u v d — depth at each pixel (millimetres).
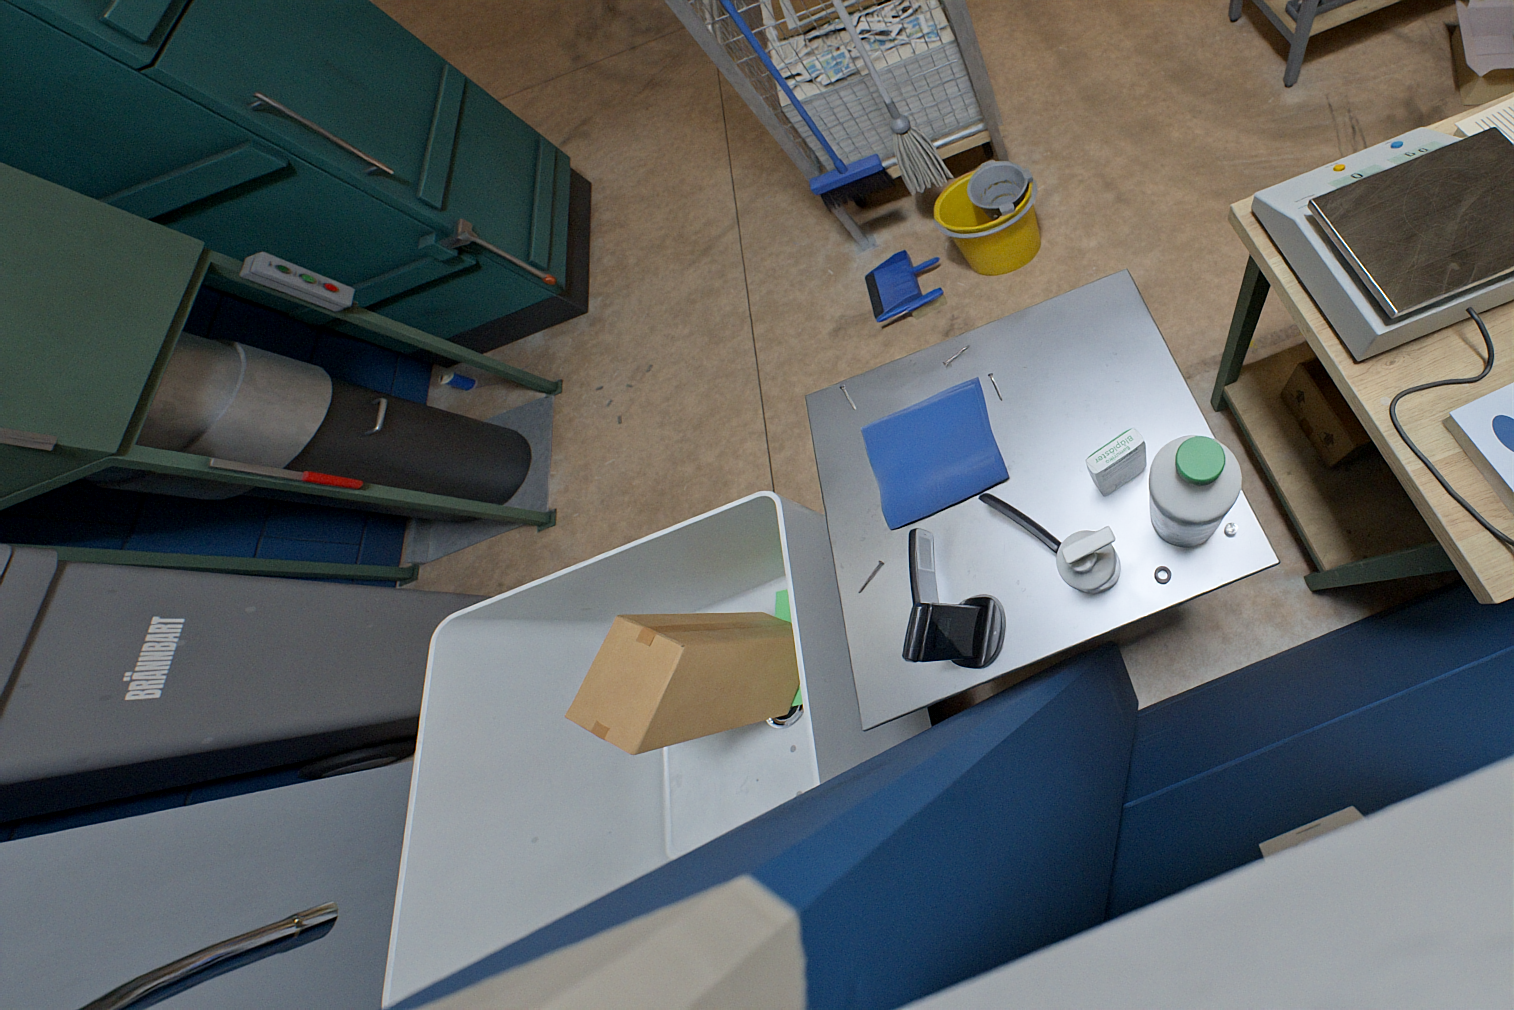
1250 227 812
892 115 1533
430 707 647
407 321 1842
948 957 194
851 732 643
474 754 667
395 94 1633
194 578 1074
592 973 105
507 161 1932
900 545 616
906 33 1505
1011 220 1624
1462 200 637
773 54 1687
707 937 123
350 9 1603
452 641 691
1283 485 1257
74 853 455
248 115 1272
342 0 1590
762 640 784
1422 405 674
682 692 675
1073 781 450
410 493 1410
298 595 1203
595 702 667
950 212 1734
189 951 486
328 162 1396
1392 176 664
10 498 1002
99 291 1051
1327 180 751
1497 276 607
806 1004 132
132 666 972
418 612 1399
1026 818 317
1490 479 623
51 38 1071
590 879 726
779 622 902
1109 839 490
